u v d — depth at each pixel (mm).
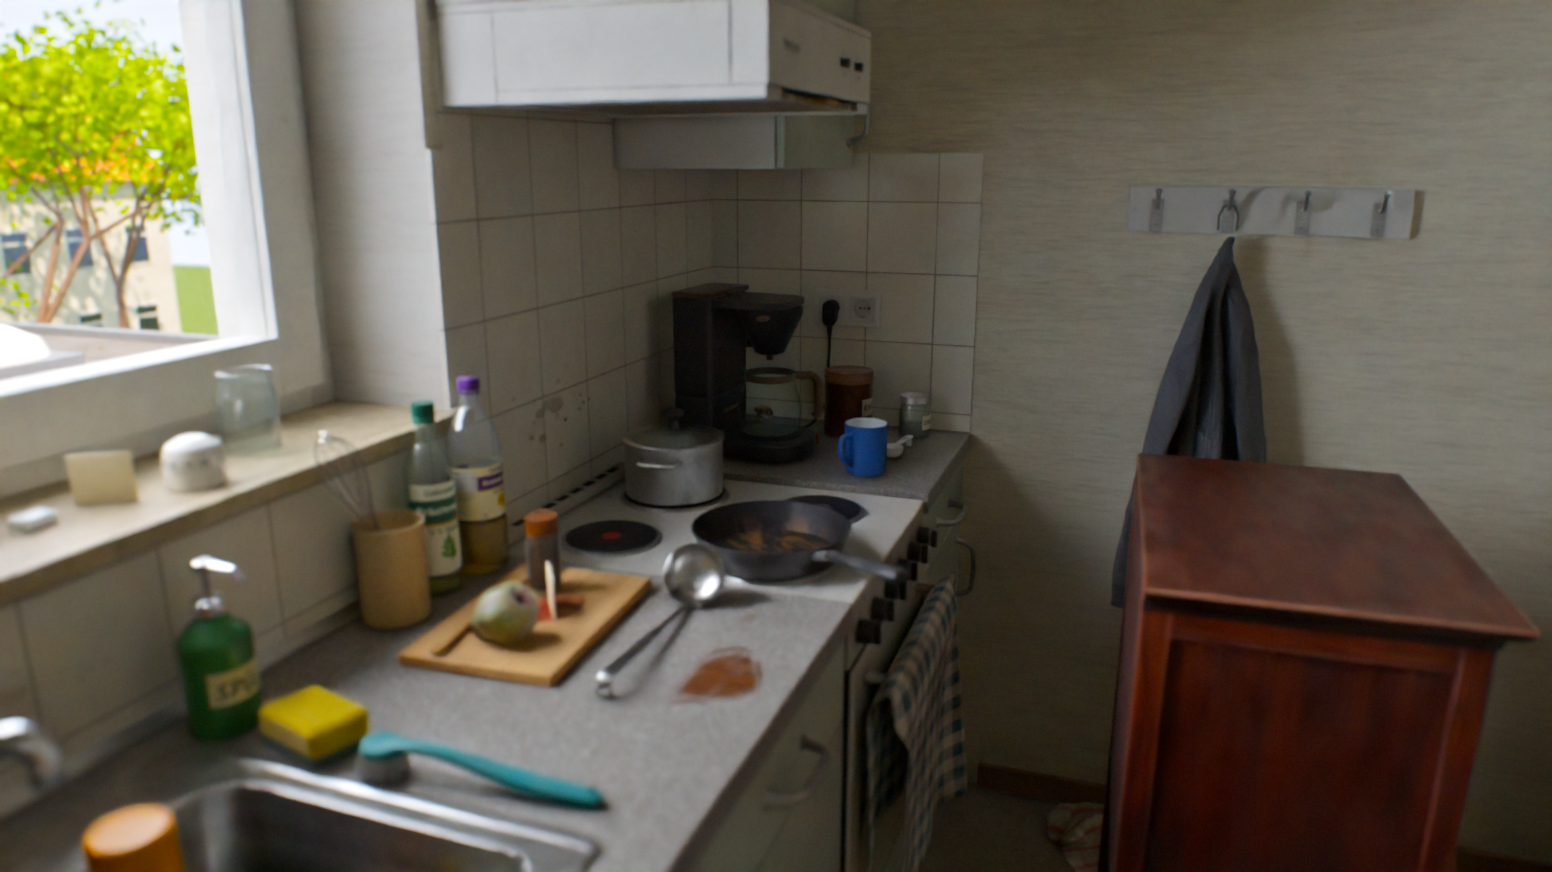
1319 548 1326
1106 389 2168
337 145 1475
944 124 2151
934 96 2144
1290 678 1213
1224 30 1938
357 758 1033
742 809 1074
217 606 1048
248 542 1185
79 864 867
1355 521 1426
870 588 1515
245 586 1186
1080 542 2264
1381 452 2019
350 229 1502
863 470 1956
